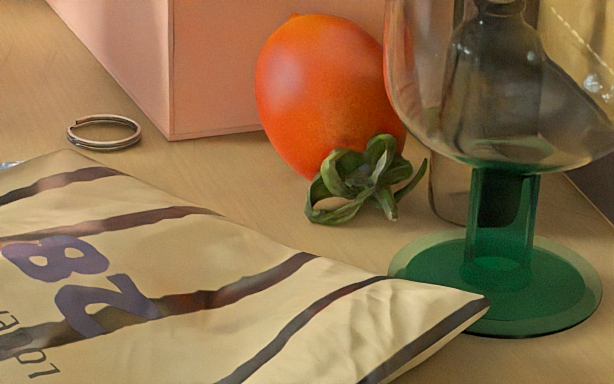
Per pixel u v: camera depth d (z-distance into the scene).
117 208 0.568
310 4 0.668
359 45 0.615
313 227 0.614
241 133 0.683
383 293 0.526
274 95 0.614
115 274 0.526
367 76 0.609
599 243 0.620
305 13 0.669
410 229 0.618
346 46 0.612
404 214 0.629
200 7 0.647
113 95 0.708
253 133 0.684
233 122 0.679
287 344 0.511
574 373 0.537
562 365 0.541
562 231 0.626
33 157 0.648
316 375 0.491
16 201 0.565
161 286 0.535
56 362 0.483
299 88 0.607
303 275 0.566
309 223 0.616
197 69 0.660
